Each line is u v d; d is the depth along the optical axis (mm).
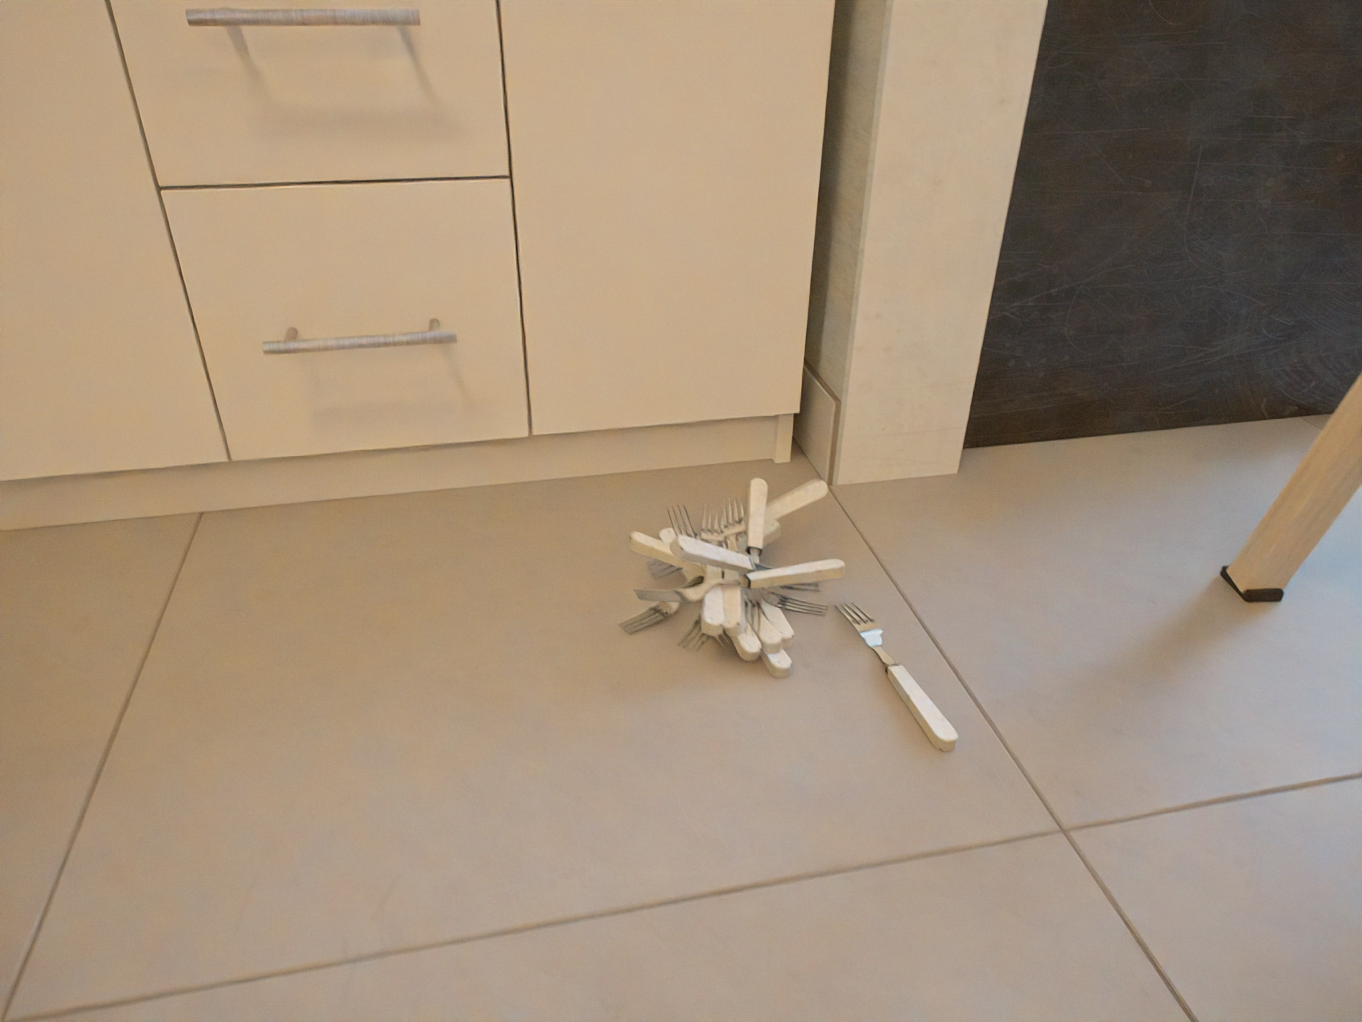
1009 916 600
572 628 836
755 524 874
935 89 855
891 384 1005
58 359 850
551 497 1025
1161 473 1091
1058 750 721
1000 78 862
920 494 1042
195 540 944
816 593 885
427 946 578
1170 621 858
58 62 738
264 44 761
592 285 921
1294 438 1171
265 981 556
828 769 702
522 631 832
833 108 945
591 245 901
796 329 992
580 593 880
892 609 867
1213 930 594
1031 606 874
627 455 1063
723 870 625
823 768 702
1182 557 946
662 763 704
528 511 1000
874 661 805
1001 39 845
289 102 786
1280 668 806
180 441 913
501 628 835
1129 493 1051
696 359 985
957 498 1036
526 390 984
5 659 790
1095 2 895
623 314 943
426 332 870
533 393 966
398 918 592
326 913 594
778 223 929
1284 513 836
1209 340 1127
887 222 910
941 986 559
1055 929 592
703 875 622
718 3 817
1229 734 738
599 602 869
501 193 859
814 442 1075
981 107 872
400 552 932
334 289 871
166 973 559
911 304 961
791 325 989
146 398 885
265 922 588
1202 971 570
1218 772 705
